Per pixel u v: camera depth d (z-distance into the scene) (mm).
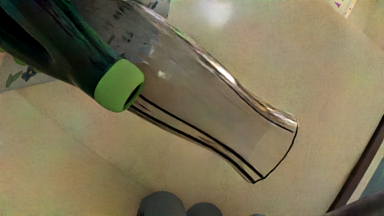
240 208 545
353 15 4373
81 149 497
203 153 546
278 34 561
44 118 512
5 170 261
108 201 370
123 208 381
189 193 542
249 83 555
